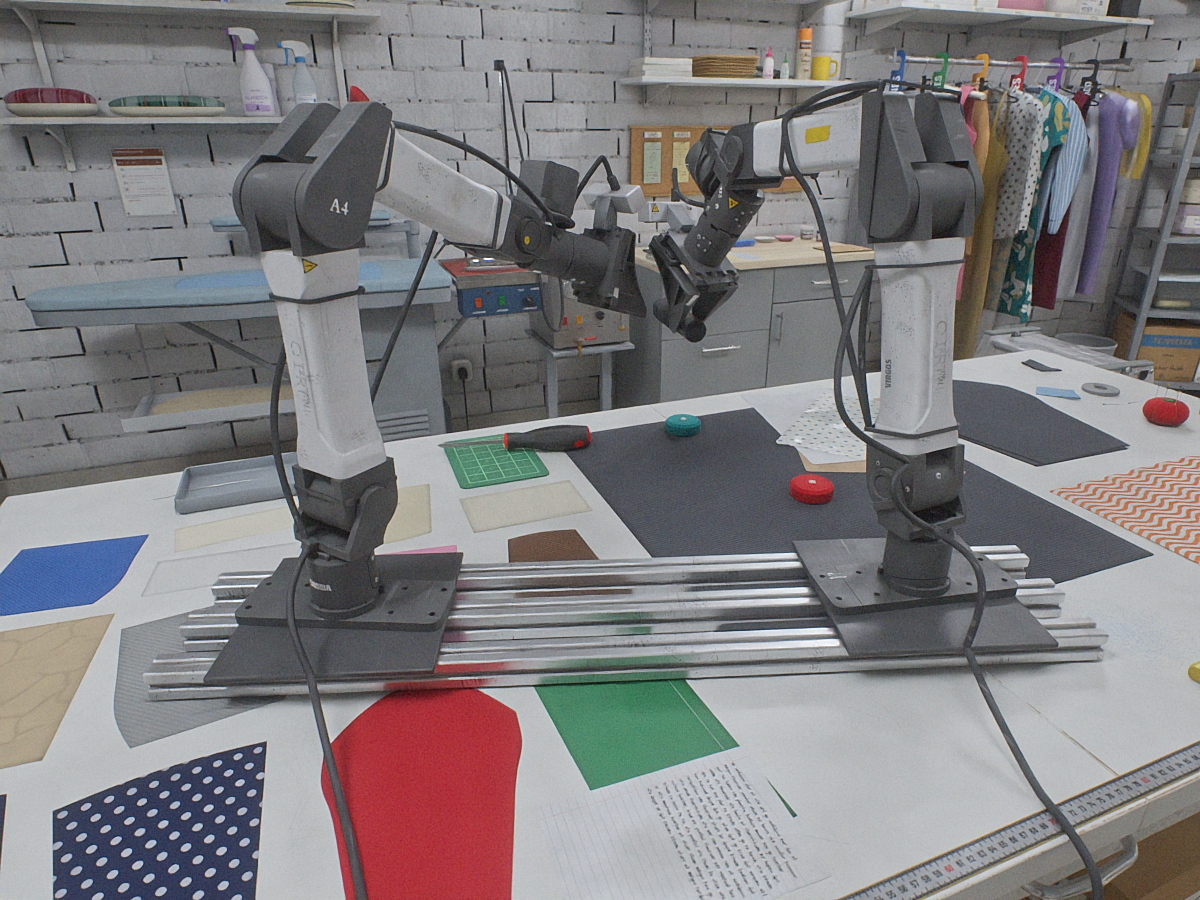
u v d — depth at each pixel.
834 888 0.504
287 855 0.527
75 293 2.198
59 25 2.290
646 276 2.967
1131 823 0.570
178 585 0.836
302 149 0.609
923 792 0.576
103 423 2.739
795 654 0.688
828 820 0.553
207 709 0.657
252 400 2.457
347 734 0.631
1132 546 0.908
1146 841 1.102
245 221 0.597
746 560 0.826
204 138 2.538
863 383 0.715
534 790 0.579
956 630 0.700
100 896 0.498
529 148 2.951
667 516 0.980
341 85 2.617
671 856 0.526
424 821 0.552
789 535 0.935
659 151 3.125
